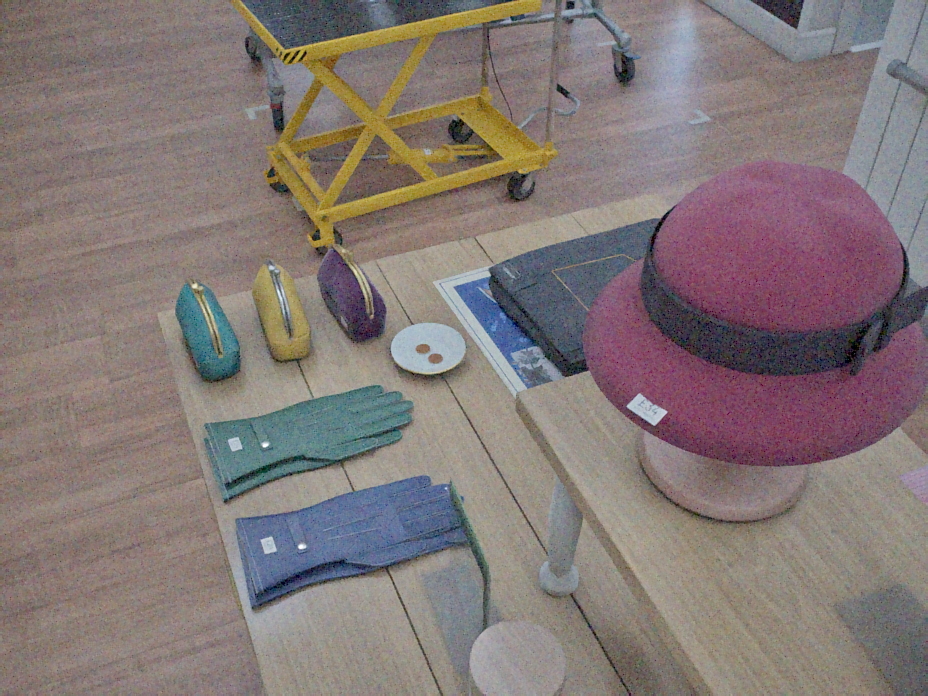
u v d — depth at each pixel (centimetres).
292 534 104.4
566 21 395.8
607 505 78.0
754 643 68.8
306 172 277.1
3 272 269.3
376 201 271.7
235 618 188.0
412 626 98.4
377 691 92.8
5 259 273.8
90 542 201.2
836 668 67.4
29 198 296.9
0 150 318.0
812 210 62.9
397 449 116.0
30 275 268.3
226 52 373.0
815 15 359.8
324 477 112.7
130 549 199.9
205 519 205.8
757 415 63.5
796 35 363.1
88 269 270.5
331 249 131.9
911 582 72.7
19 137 324.3
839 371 63.8
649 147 321.4
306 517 106.5
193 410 120.7
